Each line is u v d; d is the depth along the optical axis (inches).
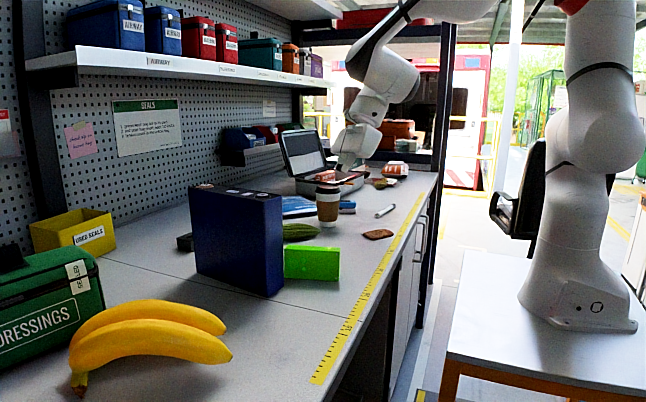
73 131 31.05
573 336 22.44
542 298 24.74
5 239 26.32
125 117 36.18
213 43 35.48
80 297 17.36
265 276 22.44
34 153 26.84
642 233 88.68
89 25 26.65
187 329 14.98
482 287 29.24
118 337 13.45
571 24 20.91
